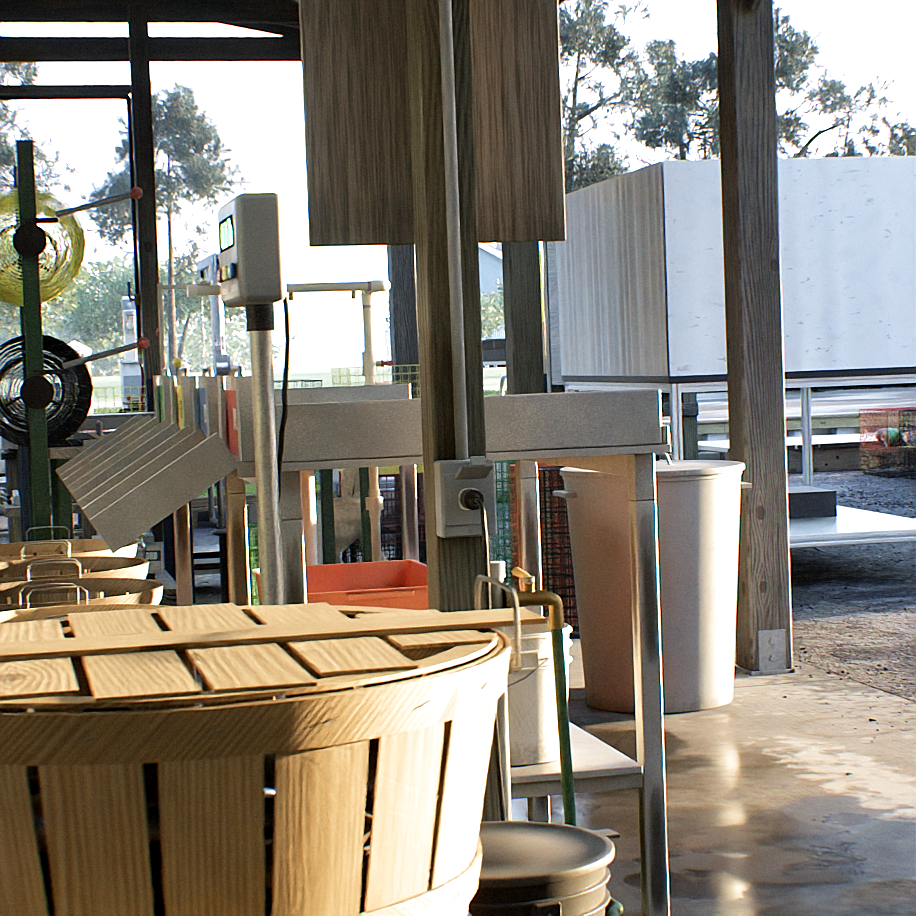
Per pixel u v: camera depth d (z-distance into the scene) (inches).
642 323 337.44
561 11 1441.90
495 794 131.03
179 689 45.96
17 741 45.28
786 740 206.12
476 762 51.20
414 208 131.31
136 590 169.45
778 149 1624.76
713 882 152.46
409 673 48.04
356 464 135.87
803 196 328.07
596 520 223.94
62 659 51.45
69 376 249.21
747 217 244.97
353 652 50.77
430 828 49.45
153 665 49.82
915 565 361.70
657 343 330.38
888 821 169.74
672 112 1561.58
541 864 101.71
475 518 127.85
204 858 45.95
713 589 223.98
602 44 1426.07
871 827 167.87
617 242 350.85
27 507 276.20
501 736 132.29
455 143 127.99
